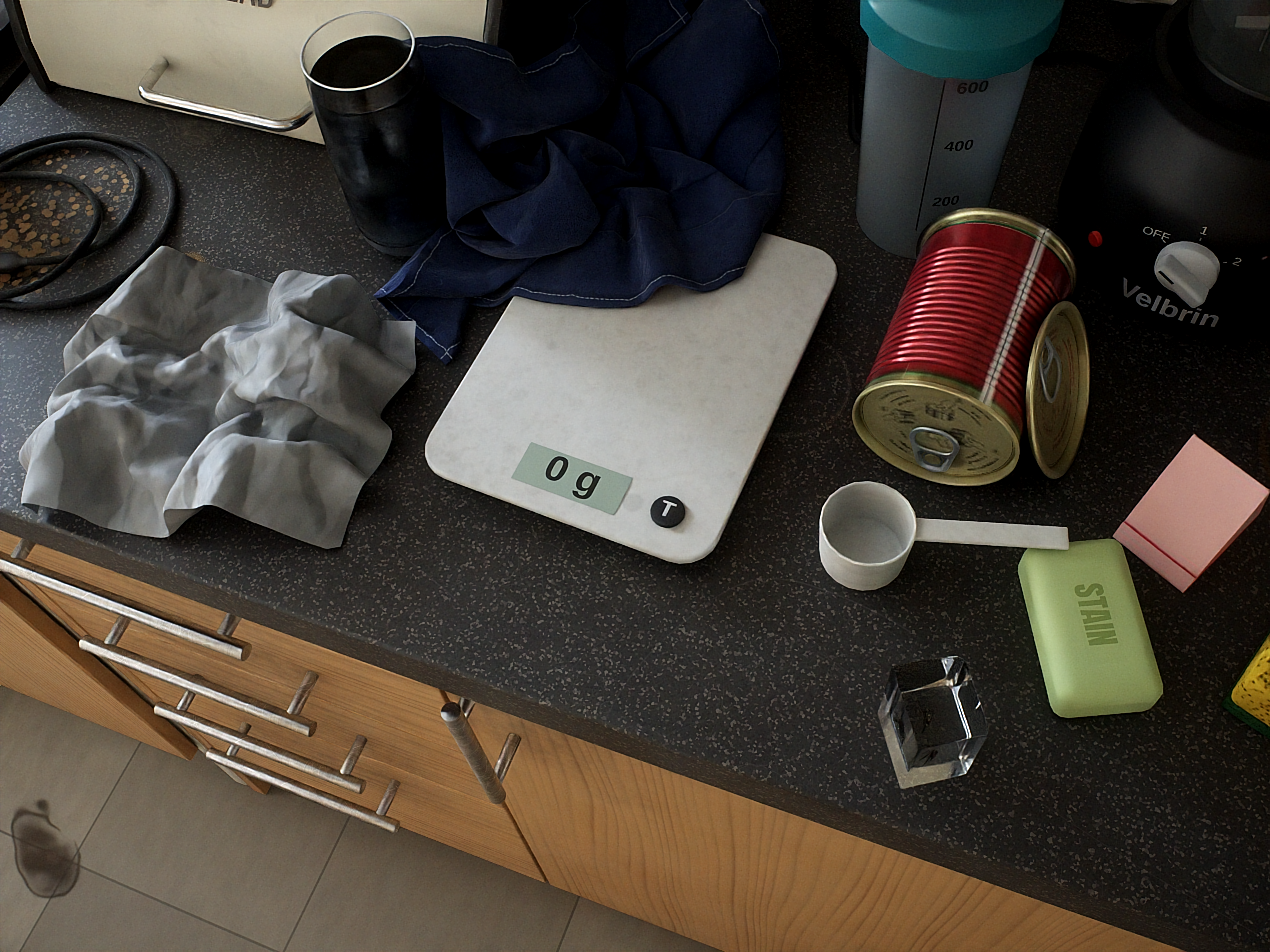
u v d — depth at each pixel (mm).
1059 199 734
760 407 672
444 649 631
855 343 711
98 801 1541
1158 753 581
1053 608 592
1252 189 611
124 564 686
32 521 686
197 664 1032
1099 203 676
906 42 598
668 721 604
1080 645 581
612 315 710
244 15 759
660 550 632
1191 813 566
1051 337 628
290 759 1018
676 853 965
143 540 674
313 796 1128
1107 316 710
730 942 1206
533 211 701
